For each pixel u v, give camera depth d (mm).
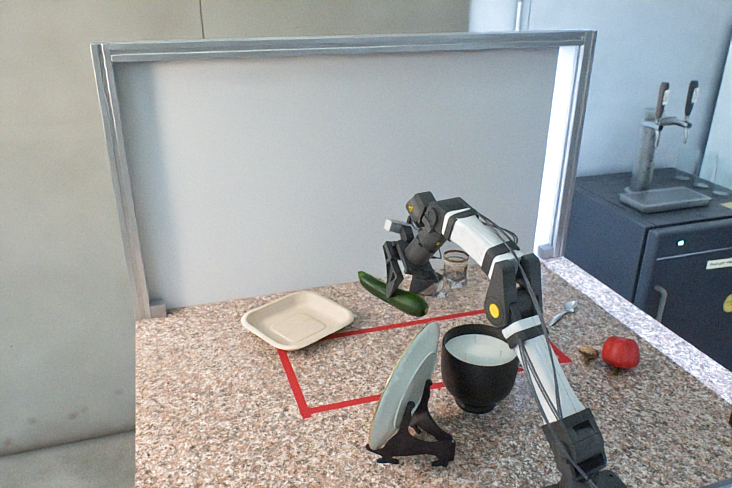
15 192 2037
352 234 1826
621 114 2671
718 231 2214
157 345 1569
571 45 1768
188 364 1496
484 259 1182
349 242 1833
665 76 2666
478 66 1745
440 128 1783
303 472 1182
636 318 1710
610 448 1249
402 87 1698
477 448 1245
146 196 1592
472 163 1862
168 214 1628
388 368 1489
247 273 1767
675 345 1590
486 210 1944
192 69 1509
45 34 1890
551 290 1853
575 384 1438
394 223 1449
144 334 1615
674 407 1366
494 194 1930
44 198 2072
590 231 2468
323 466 1197
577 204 2526
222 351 1547
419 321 1685
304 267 1818
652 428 1304
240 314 1710
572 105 1876
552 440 1104
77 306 2251
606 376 1467
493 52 1743
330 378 1451
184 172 1599
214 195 1648
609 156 2739
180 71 1502
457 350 1337
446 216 1267
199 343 1579
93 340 2321
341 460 1212
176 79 1506
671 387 1431
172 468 1189
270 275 1793
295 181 1705
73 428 2437
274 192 1698
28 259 2133
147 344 1573
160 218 1626
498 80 1782
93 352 2340
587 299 1805
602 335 1630
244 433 1279
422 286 1446
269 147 1645
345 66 1625
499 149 1873
